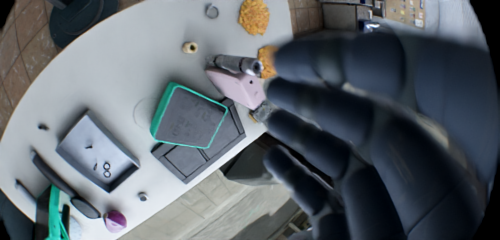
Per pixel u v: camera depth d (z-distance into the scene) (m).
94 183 0.226
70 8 0.311
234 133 0.458
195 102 0.294
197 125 0.323
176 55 0.279
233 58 0.222
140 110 0.278
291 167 0.068
